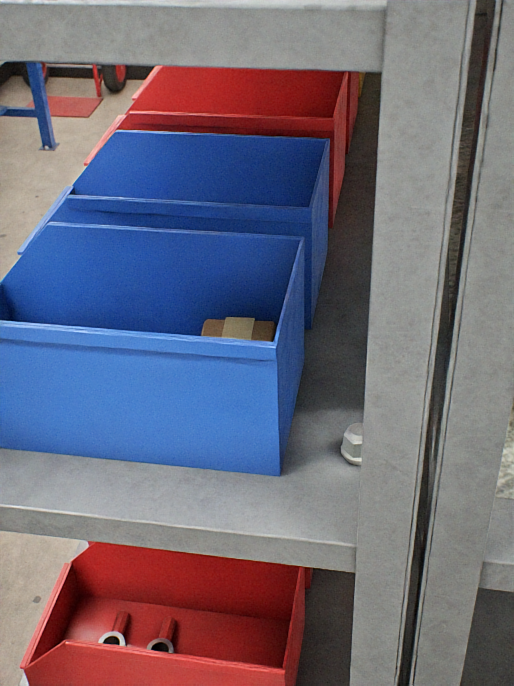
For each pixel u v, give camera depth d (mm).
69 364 621
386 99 403
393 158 420
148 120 904
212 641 972
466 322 469
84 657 852
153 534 629
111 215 762
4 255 3380
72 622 999
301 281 691
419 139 412
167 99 1037
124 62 418
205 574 964
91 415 648
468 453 525
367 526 580
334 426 695
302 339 731
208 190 887
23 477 662
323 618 996
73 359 617
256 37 399
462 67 389
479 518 557
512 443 672
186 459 659
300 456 669
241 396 611
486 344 476
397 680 680
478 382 492
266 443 634
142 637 980
